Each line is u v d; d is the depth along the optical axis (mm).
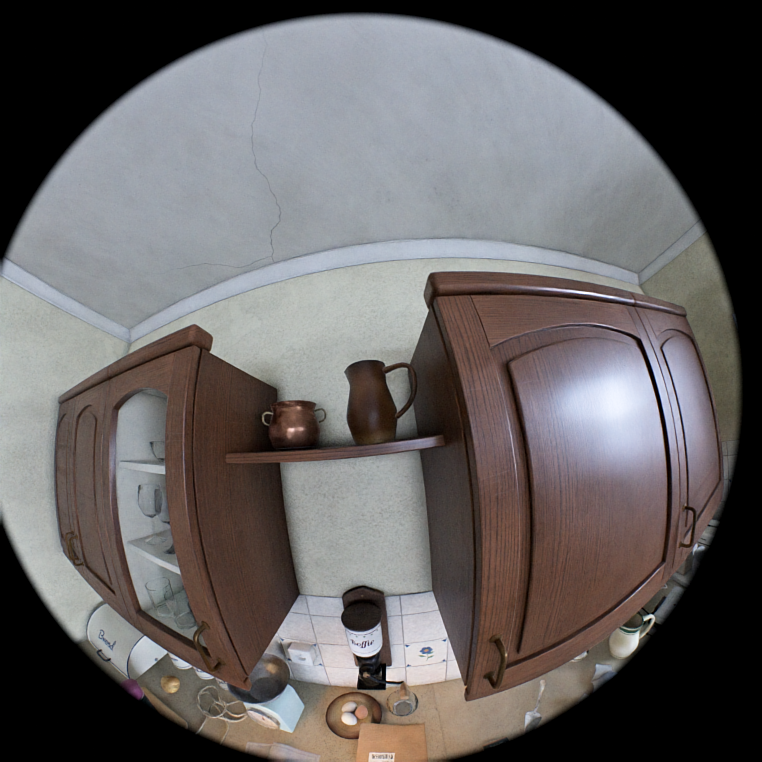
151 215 333
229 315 735
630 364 204
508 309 251
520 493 200
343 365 621
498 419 217
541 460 199
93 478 262
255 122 214
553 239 562
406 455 538
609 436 186
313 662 336
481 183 410
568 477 186
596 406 201
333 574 466
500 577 164
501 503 191
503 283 251
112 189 183
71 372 451
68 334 420
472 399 227
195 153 232
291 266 719
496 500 193
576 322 235
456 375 243
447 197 481
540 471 195
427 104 203
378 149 336
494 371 232
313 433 435
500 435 212
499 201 461
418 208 533
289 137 276
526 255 654
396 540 480
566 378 219
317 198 476
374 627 313
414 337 621
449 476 299
